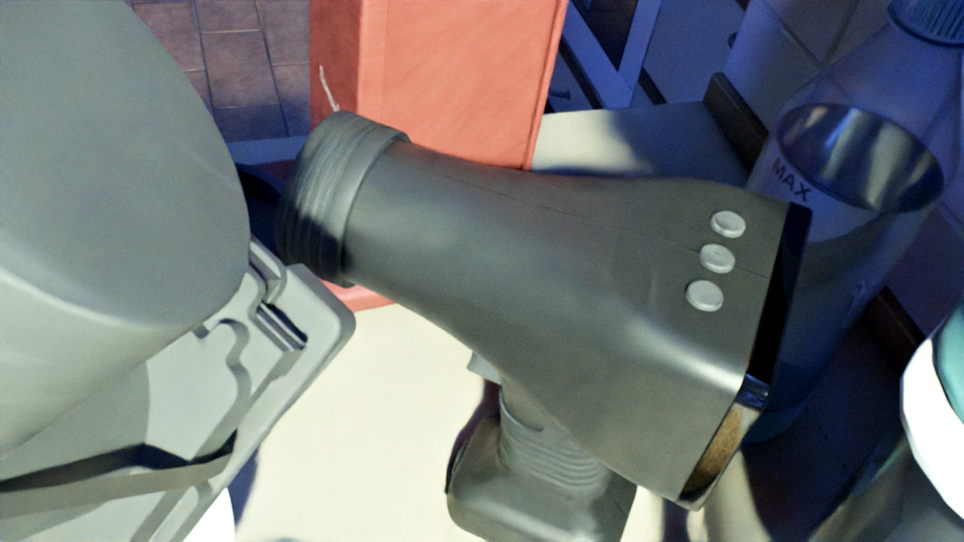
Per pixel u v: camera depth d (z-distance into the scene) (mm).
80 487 162
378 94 452
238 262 107
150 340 90
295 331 204
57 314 79
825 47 612
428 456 497
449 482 488
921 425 240
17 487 158
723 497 501
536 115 501
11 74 90
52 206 84
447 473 491
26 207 81
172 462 188
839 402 555
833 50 608
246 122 2052
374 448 496
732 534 486
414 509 475
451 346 549
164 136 108
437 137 487
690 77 1482
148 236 95
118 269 88
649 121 725
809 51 630
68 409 99
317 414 506
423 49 441
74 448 169
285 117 2082
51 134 90
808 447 530
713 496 501
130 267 89
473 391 529
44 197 84
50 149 89
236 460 210
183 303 94
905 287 571
